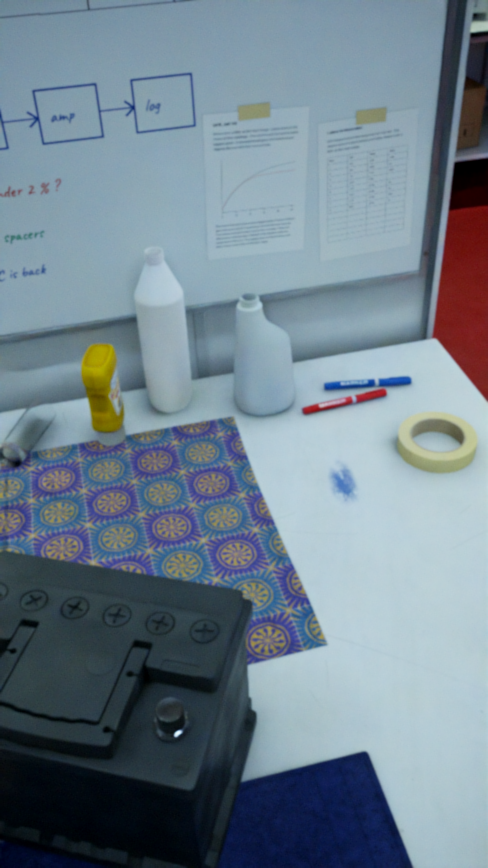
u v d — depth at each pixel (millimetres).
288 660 905
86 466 1171
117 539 1056
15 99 1018
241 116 1097
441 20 1084
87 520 1086
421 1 1063
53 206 1112
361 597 969
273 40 1049
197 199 1154
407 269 1309
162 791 622
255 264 1239
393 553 1021
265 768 808
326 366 1345
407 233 1268
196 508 1096
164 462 1172
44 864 741
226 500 1106
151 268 1121
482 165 3929
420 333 1411
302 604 963
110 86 1036
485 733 828
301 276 1271
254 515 1081
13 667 681
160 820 668
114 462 1175
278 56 1062
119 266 1188
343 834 751
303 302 1320
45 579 759
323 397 1279
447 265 3166
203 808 685
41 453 1198
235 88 1074
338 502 1096
